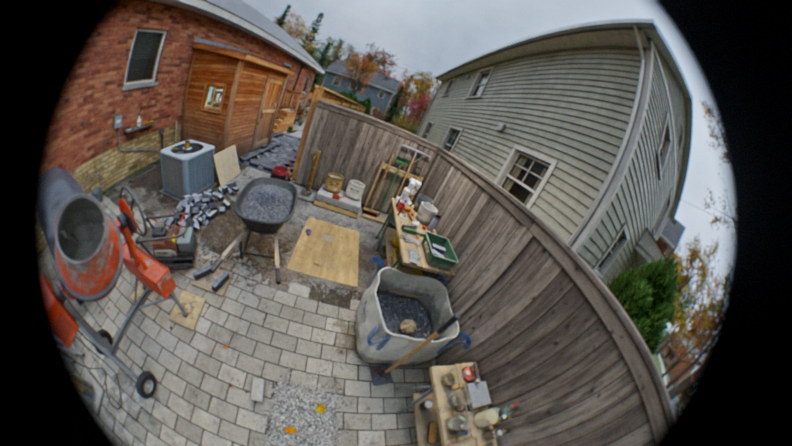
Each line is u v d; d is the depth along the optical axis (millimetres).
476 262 1817
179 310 1034
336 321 1865
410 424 1155
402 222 2506
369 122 3276
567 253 922
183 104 2302
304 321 1706
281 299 1778
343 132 3356
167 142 2310
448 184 2861
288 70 3869
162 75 1306
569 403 462
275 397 991
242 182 3092
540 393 677
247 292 1634
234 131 3182
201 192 2328
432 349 1467
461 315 1735
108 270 280
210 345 1024
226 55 2048
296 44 6675
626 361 288
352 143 3481
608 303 544
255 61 2449
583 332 635
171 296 896
